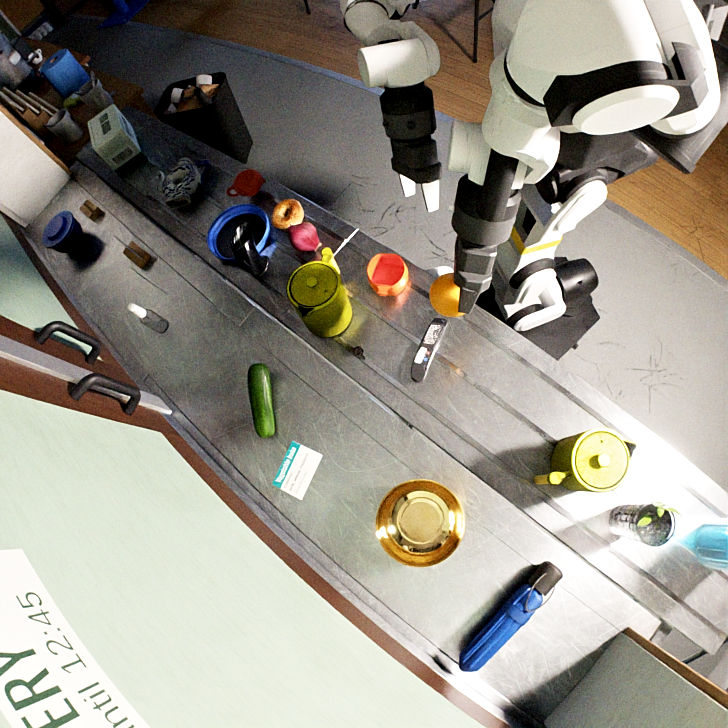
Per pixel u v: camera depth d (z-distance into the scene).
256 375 0.805
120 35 3.243
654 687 0.422
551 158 0.403
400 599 0.694
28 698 0.157
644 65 0.190
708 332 1.547
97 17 3.602
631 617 0.605
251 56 2.610
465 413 0.875
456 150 0.461
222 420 0.850
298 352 0.863
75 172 1.212
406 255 1.899
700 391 1.488
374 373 0.934
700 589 0.670
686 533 0.712
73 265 1.072
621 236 1.746
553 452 0.803
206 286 0.953
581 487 0.671
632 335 1.613
